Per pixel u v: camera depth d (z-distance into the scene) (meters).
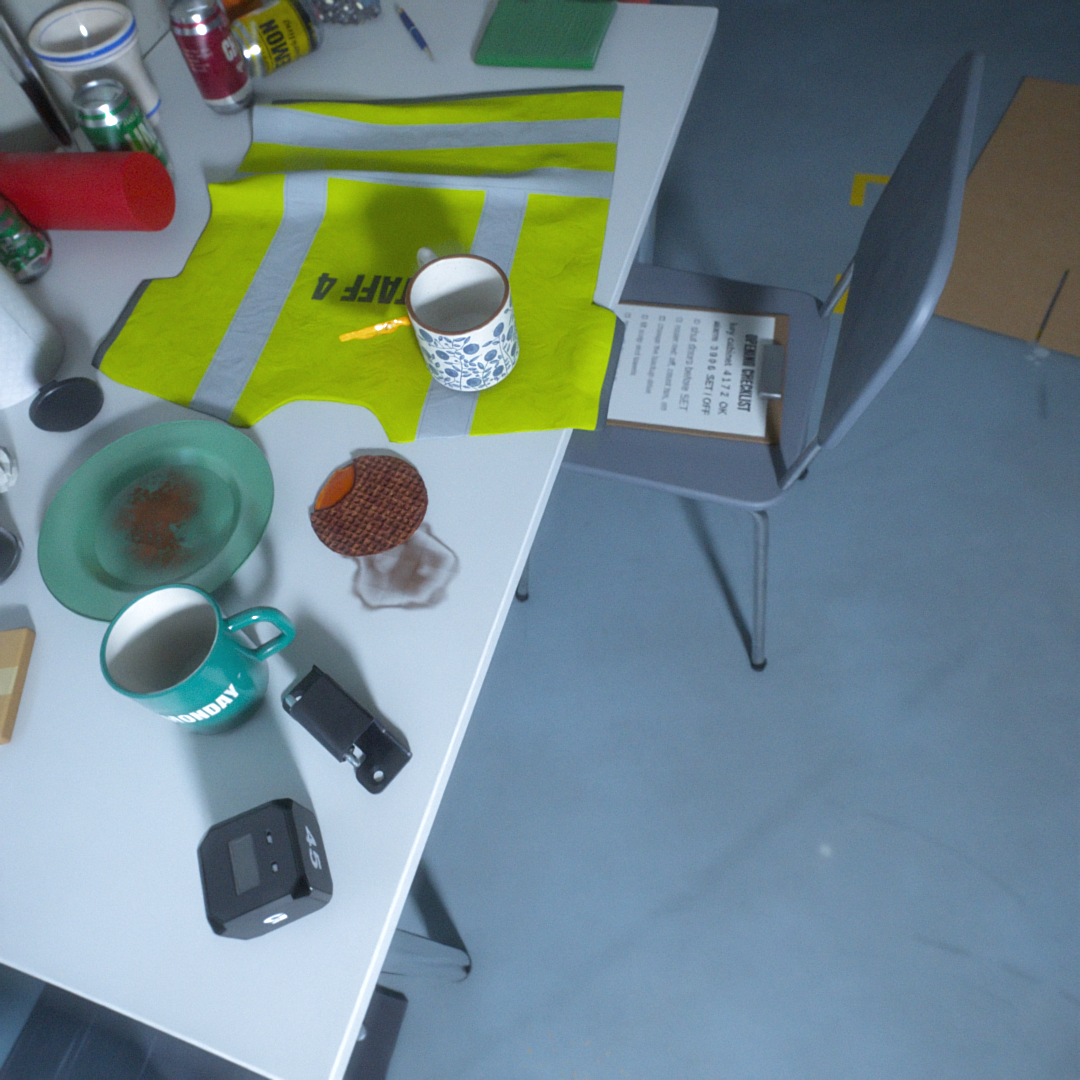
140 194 0.820
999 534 1.383
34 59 0.962
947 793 1.173
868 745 1.219
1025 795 1.162
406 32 1.063
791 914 1.111
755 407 1.018
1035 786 1.167
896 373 1.591
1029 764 1.184
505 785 1.242
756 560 1.057
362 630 0.602
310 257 0.837
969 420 1.514
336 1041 0.465
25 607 0.644
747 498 0.953
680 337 1.095
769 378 1.027
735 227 1.866
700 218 1.895
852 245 1.794
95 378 0.776
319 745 0.558
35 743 0.581
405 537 0.637
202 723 0.542
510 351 0.689
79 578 0.635
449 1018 1.087
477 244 0.821
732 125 2.072
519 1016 1.080
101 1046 1.105
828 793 1.188
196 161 0.954
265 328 0.786
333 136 0.947
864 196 1.875
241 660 0.537
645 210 0.828
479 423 0.696
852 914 1.104
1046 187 1.816
